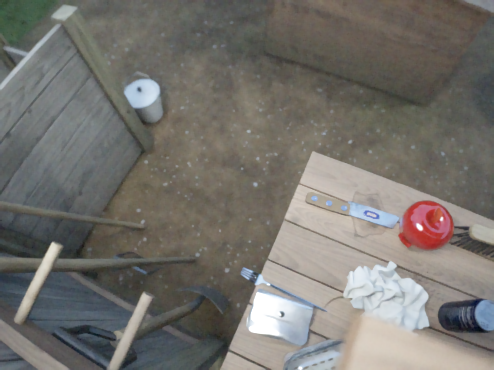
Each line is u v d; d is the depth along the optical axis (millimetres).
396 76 1784
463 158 1725
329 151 1756
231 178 1696
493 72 2008
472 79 1977
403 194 678
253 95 1930
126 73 2031
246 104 1902
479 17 1265
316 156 722
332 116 1855
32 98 957
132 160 1684
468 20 1304
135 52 2112
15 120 927
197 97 1931
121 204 1644
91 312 783
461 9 1277
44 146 1083
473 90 1937
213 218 1603
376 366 131
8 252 905
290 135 1804
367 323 139
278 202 1633
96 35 2205
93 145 1341
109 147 1454
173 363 609
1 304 421
